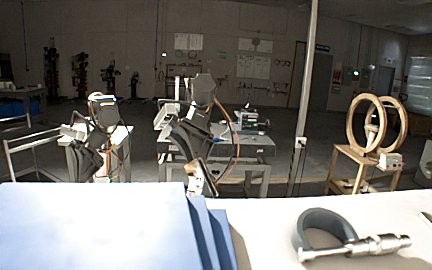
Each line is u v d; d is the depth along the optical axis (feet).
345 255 0.580
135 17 23.701
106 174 3.211
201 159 1.711
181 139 1.981
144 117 20.091
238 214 0.772
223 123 7.624
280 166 12.085
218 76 26.321
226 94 26.976
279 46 25.814
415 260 0.552
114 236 0.477
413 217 0.744
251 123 6.724
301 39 25.726
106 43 24.212
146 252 0.444
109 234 0.480
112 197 0.621
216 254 0.502
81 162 1.978
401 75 27.861
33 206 0.528
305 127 20.319
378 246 0.551
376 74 27.570
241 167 6.258
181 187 0.709
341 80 27.474
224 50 25.538
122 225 0.516
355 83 27.721
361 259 0.564
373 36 26.078
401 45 26.634
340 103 28.341
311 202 0.855
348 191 8.316
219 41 25.212
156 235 0.497
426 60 24.120
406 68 27.218
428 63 23.890
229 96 27.068
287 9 24.623
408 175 11.418
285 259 0.579
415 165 12.899
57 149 12.064
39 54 23.697
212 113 23.142
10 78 24.087
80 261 0.394
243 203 0.838
